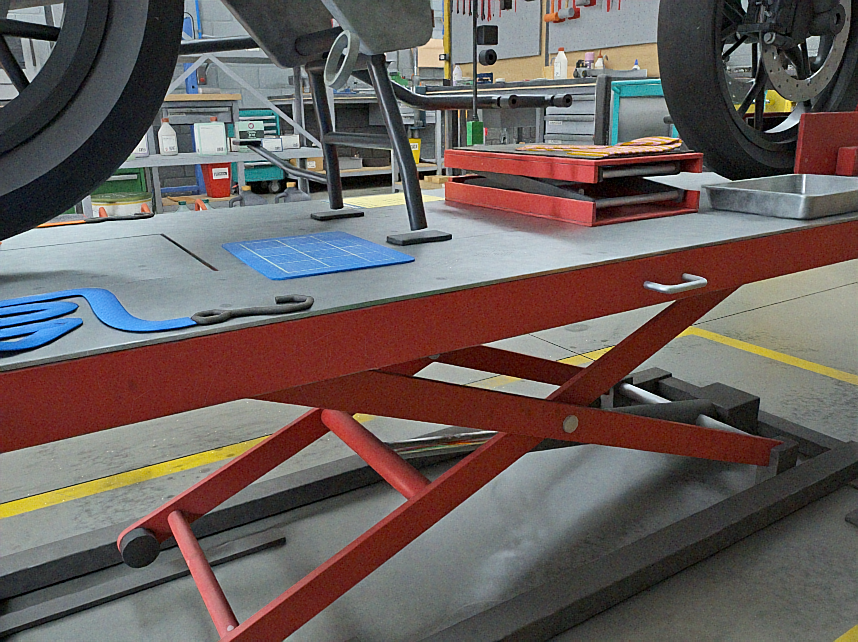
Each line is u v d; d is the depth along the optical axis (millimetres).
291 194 3641
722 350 2241
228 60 3376
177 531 1139
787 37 1316
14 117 763
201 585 1010
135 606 1129
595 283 812
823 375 2020
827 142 1501
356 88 7320
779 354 2194
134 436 1726
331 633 1064
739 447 1331
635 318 2592
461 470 1017
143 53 770
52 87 773
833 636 1034
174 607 1125
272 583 1179
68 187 775
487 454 1037
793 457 1413
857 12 1521
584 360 2177
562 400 1094
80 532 1332
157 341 565
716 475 1491
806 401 1848
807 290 2927
